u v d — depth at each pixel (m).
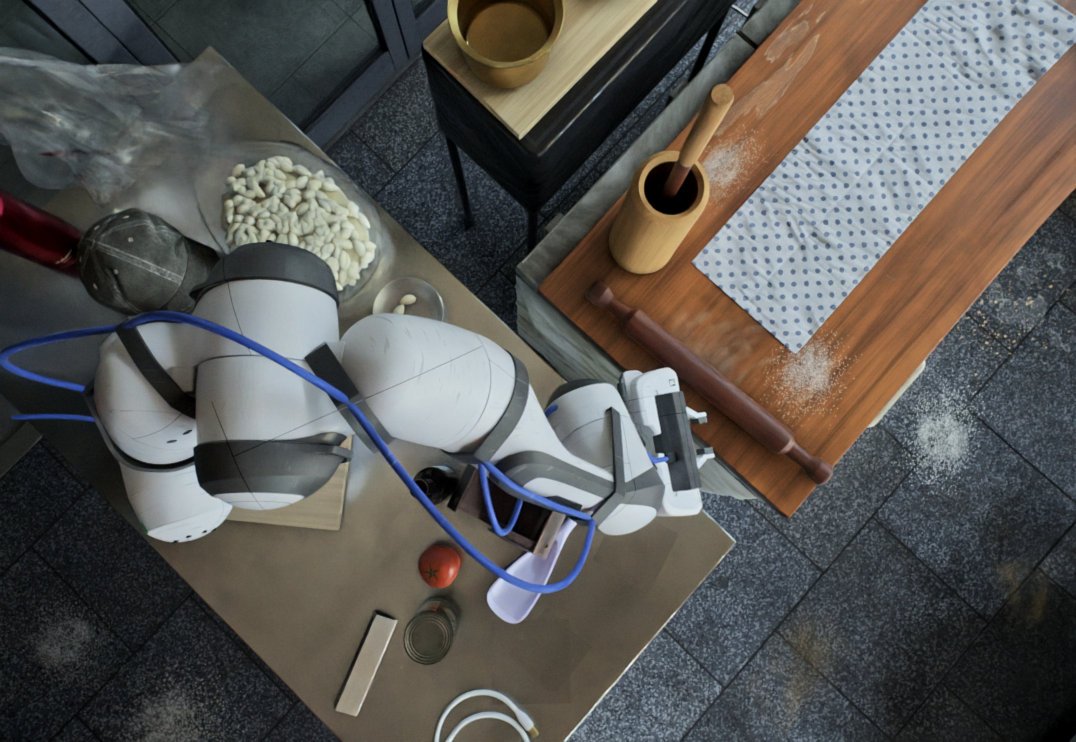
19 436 2.024
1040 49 1.280
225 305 0.587
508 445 0.672
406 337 0.585
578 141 1.312
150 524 0.816
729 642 1.972
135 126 1.272
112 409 0.603
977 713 1.954
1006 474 2.024
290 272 0.597
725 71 1.350
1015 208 1.250
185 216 1.255
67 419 1.216
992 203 1.251
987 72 1.276
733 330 1.226
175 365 0.605
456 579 1.188
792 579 1.991
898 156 1.259
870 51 1.281
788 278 1.235
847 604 1.984
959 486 2.020
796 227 1.244
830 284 1.234
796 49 1.281
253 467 0.556
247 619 1.181
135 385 0.595
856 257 1.239
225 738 1.941
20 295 1.239
